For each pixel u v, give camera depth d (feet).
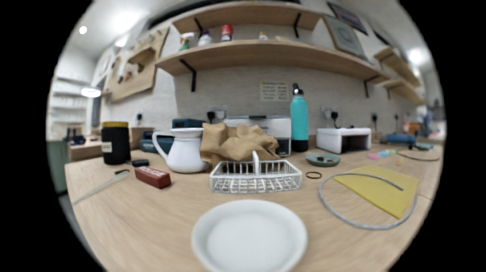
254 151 0.691
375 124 1.686
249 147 0.757
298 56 1.456
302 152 1.356
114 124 0.599
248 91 1.890
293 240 0.203
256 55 1.534
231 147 0.781
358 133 1.006
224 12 1.465
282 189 0.513
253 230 0.264
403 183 0.176
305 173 0.704
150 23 2.374
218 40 1.910
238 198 0.469
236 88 1.903
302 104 1.338
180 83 1.977
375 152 0.846
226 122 1.161
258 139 0.863
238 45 1.286
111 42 2.231
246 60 1.682
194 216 0.322
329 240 0.171
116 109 2.177
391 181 0.264
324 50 1.182
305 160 1.006
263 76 1.868
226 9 1.391
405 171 0.241
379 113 1.663
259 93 1.879
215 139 0.818
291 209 0.364
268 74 1.861
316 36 1.758
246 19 1.693
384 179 0.308
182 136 0.762
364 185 0.365
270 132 1.133
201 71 1.942
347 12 1.548
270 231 0.254
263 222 0.298
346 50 1.632
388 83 1.353
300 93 1.375
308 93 1.818
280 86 1.850
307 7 1.683
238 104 1.906
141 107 2.068
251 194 0.503
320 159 0.902
